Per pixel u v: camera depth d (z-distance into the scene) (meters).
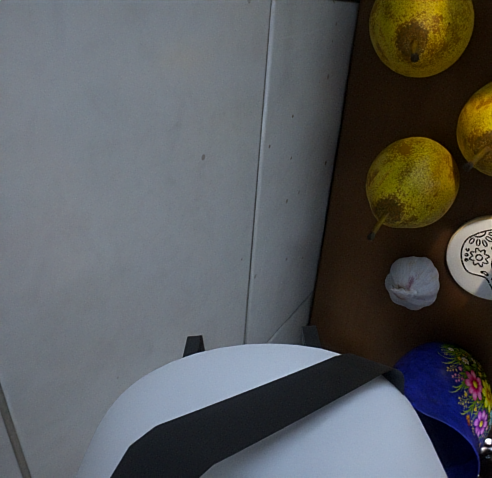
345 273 0.478
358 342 0.503
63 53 0.156
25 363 0.184
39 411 0.200
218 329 0.335
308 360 0.090
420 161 0.333
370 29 0.322
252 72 0.267
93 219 0.194
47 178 0.167
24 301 0.175
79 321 0.205
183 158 0.236
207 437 0.055
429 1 0.280
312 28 0.317
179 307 0.278
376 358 0.498
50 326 0.191
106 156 0.190
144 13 0.182
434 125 0.374
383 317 0.473
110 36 0.172
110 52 0.174
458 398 0.358
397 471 0.067
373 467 0.066
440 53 0.292
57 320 0.193
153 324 0.259
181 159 0.235
